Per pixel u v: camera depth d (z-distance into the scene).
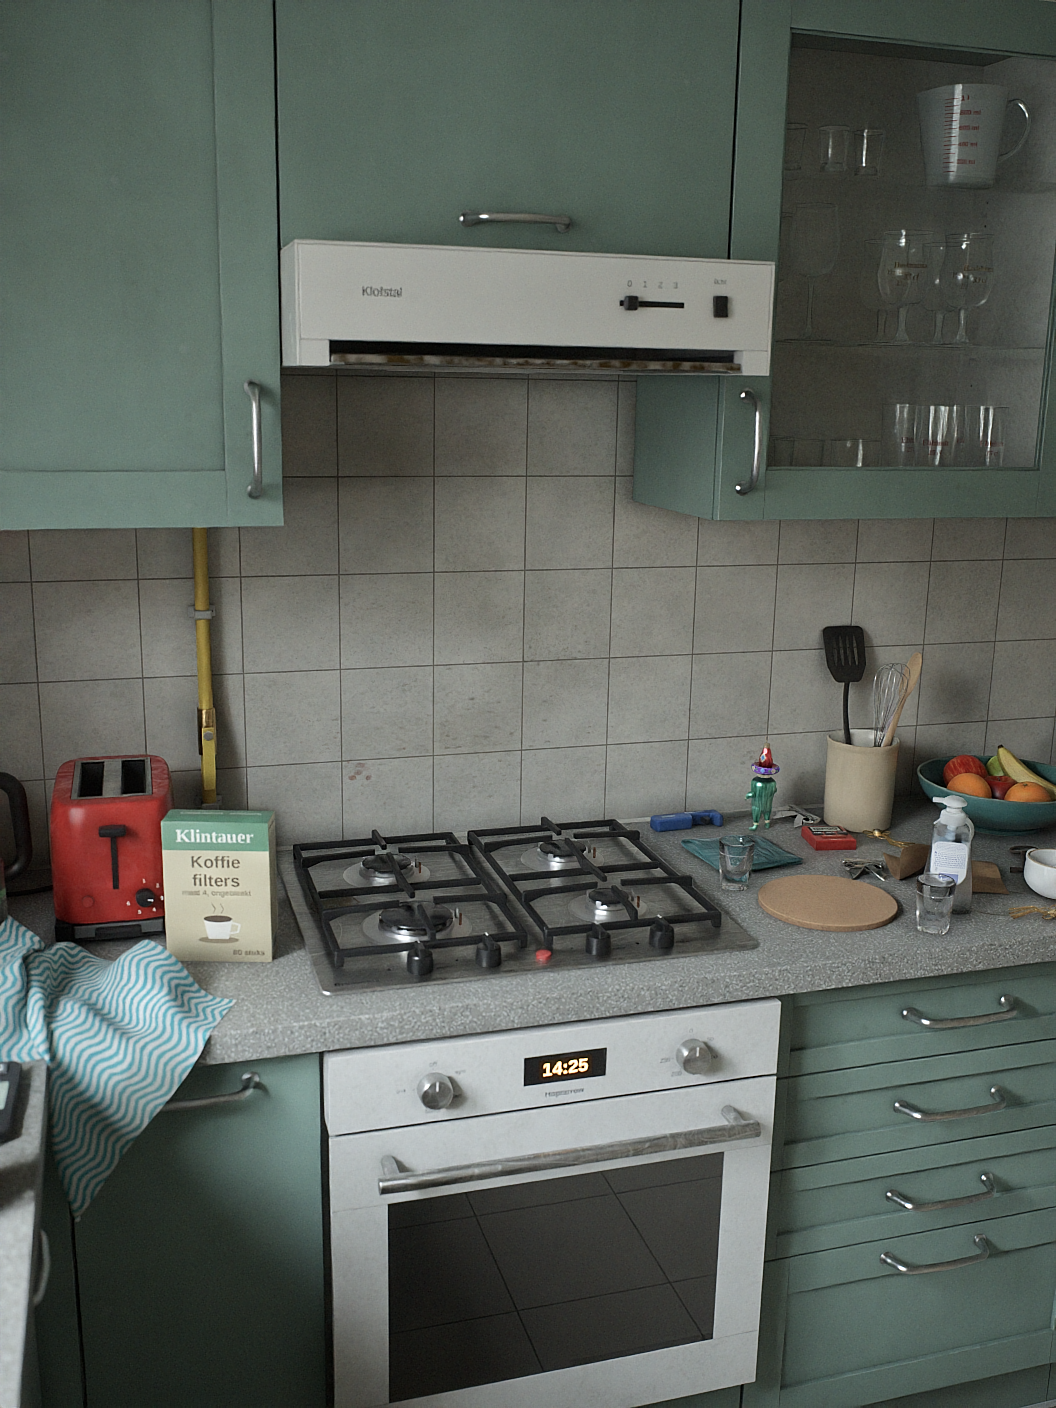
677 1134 1.714
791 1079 1.863
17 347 1.603
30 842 1.875
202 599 2.011
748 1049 1.780
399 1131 1.658
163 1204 1.635
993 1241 2.040
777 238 1.836
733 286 1.687
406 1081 1.645
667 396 2.051
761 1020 1.775
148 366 1.650
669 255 1.798
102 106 1.571
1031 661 2.511
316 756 2.156
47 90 1.551
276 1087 1.643
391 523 2.107
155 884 1.805
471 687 2.205
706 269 1.672
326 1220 1.727
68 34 1.544
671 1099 1.762
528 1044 1.683
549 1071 1.699
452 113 1.678
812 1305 1.976
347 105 1.640
